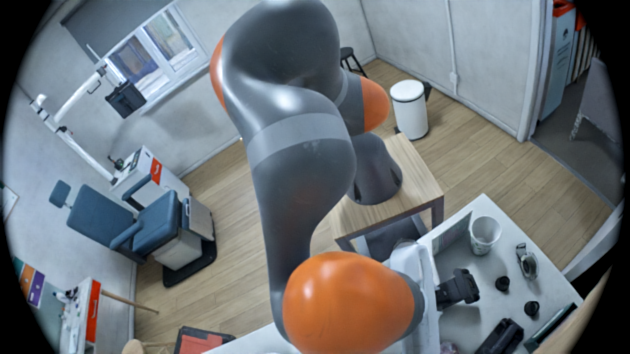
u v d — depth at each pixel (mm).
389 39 2654
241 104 323
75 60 1903
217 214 2485
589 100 1106
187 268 2148
